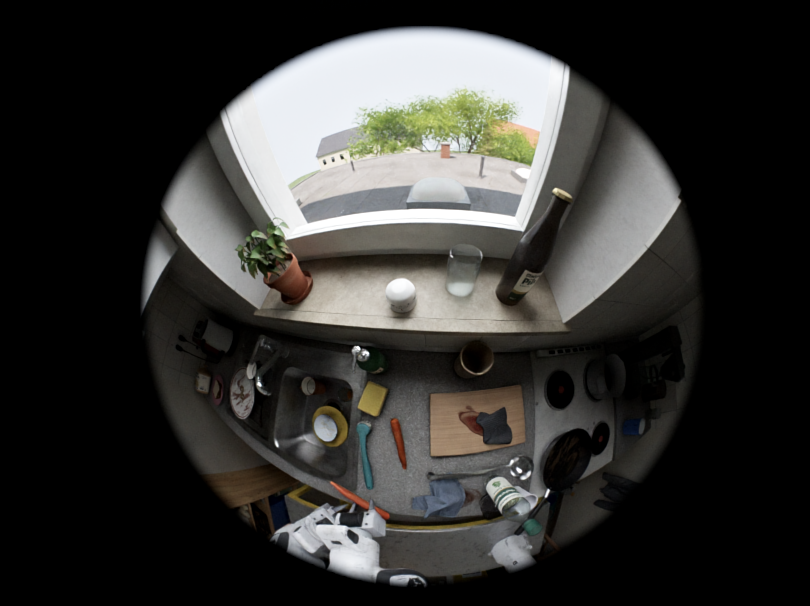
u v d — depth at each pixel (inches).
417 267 16.30
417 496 10.91
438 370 19.38
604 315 10.39
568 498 15.62
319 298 14.90
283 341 21.47
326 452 17.10
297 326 18.18
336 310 14.08
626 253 5.08
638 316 9.82
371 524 4.56
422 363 19.91
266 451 11.53
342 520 4.36
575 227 9.75
